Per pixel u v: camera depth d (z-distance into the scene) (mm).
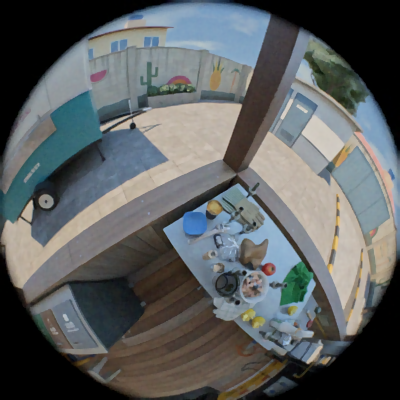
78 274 372
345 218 2459
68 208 1292
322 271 448
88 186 1566
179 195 569
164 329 857
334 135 1757
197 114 3433
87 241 381
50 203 1076
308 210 2054
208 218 545
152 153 2123
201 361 630
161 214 510
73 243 353
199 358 661
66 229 1128
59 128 658
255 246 483
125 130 2520
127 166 1888
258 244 506
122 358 417
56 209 1202
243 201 591
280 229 623
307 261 487
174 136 2506
